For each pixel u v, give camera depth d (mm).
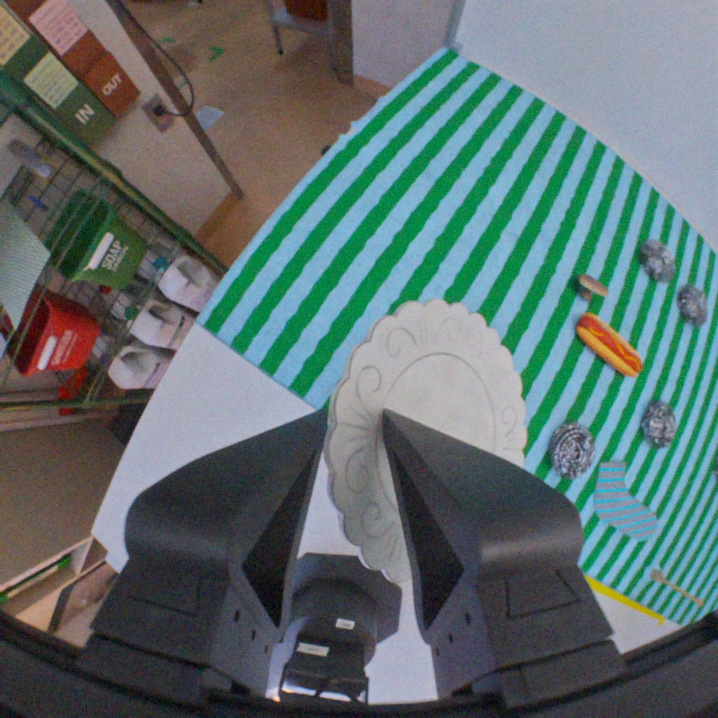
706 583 345
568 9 250
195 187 963
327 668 239
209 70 1320
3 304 367
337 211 400
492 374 150
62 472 763
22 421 594
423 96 412
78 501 727
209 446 384
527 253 391
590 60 298
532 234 393
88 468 879
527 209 396
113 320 872
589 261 390
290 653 285
